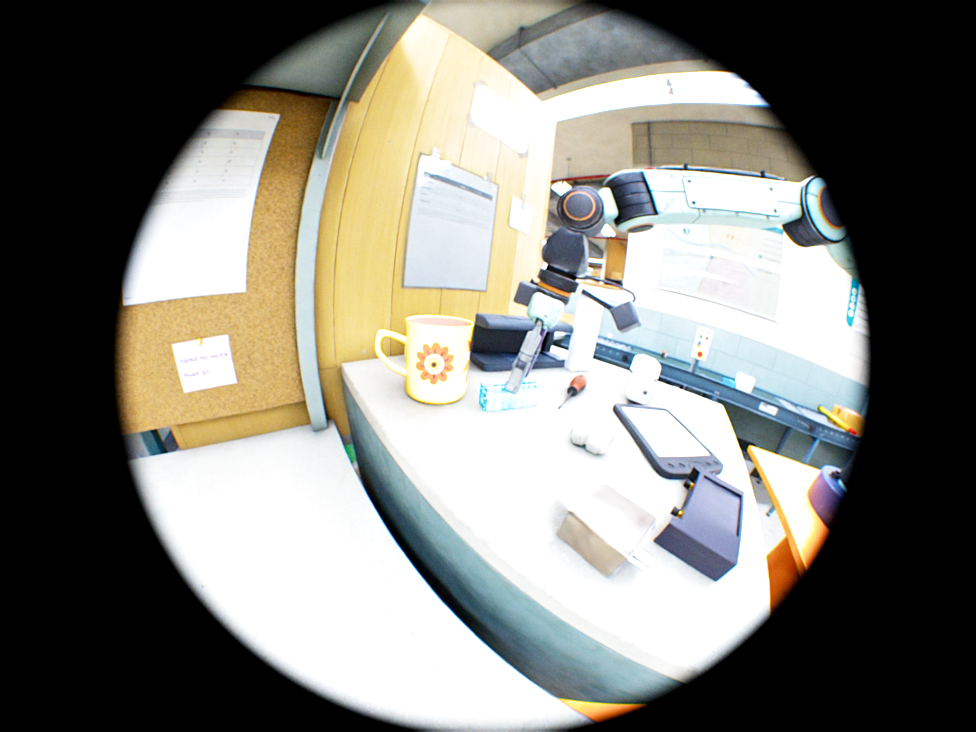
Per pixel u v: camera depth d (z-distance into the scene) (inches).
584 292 8.60
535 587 3.71
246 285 7.98
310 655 2.02
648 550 4.23
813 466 26.75
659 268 68.37
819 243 2.40
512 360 17.90
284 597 3.45
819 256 22.19
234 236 6.49
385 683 2.08
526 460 8.17
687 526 3.91
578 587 3.53
